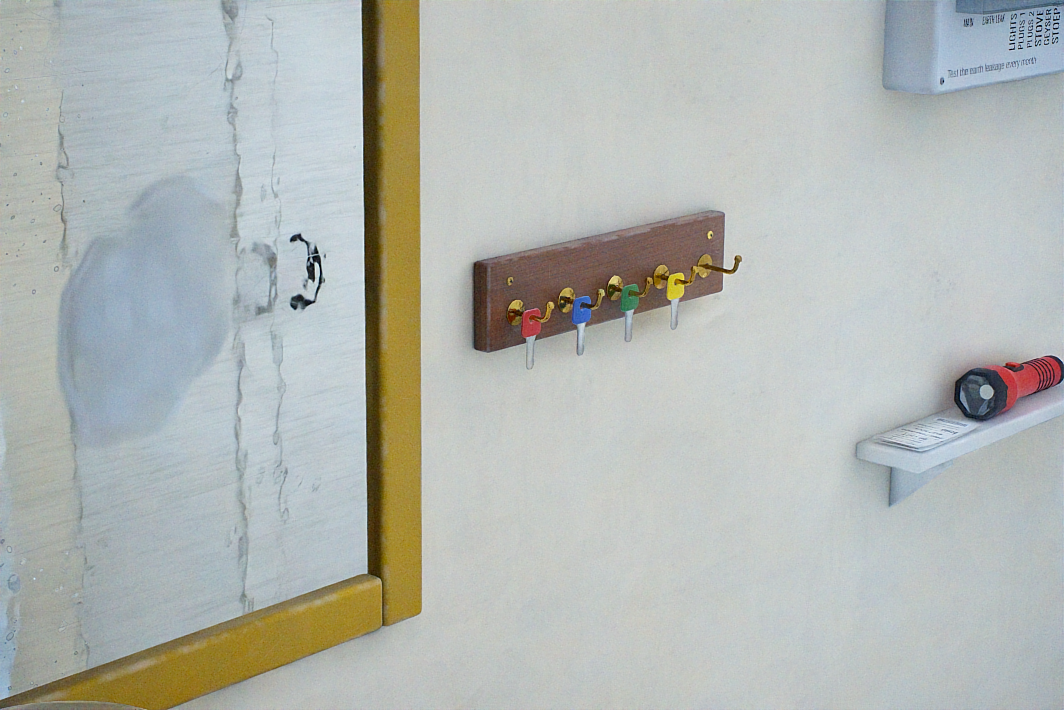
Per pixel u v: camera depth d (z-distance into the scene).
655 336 2.001
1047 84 2.465
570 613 1.976
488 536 1.873
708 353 2.067
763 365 2.139
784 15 2.066
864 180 2.217
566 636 1.978
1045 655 2.703
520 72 1.804
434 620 1.839
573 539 1.961
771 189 2.098
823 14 2.114
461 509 1.841
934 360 2.381
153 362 1.548
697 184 2.010
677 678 2.119
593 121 1.884
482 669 1.897
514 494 1.889
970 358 2.439
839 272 2.212
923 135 2.287
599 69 1.878
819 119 2.139
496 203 1.809
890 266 2.282
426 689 1.846
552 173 1.855
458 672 1.874
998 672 2.617
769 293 2.125
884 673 2.415
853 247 2.223
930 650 2.484
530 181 1.836
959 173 2.354
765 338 2.133
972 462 2.483
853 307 2.242
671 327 1.956
